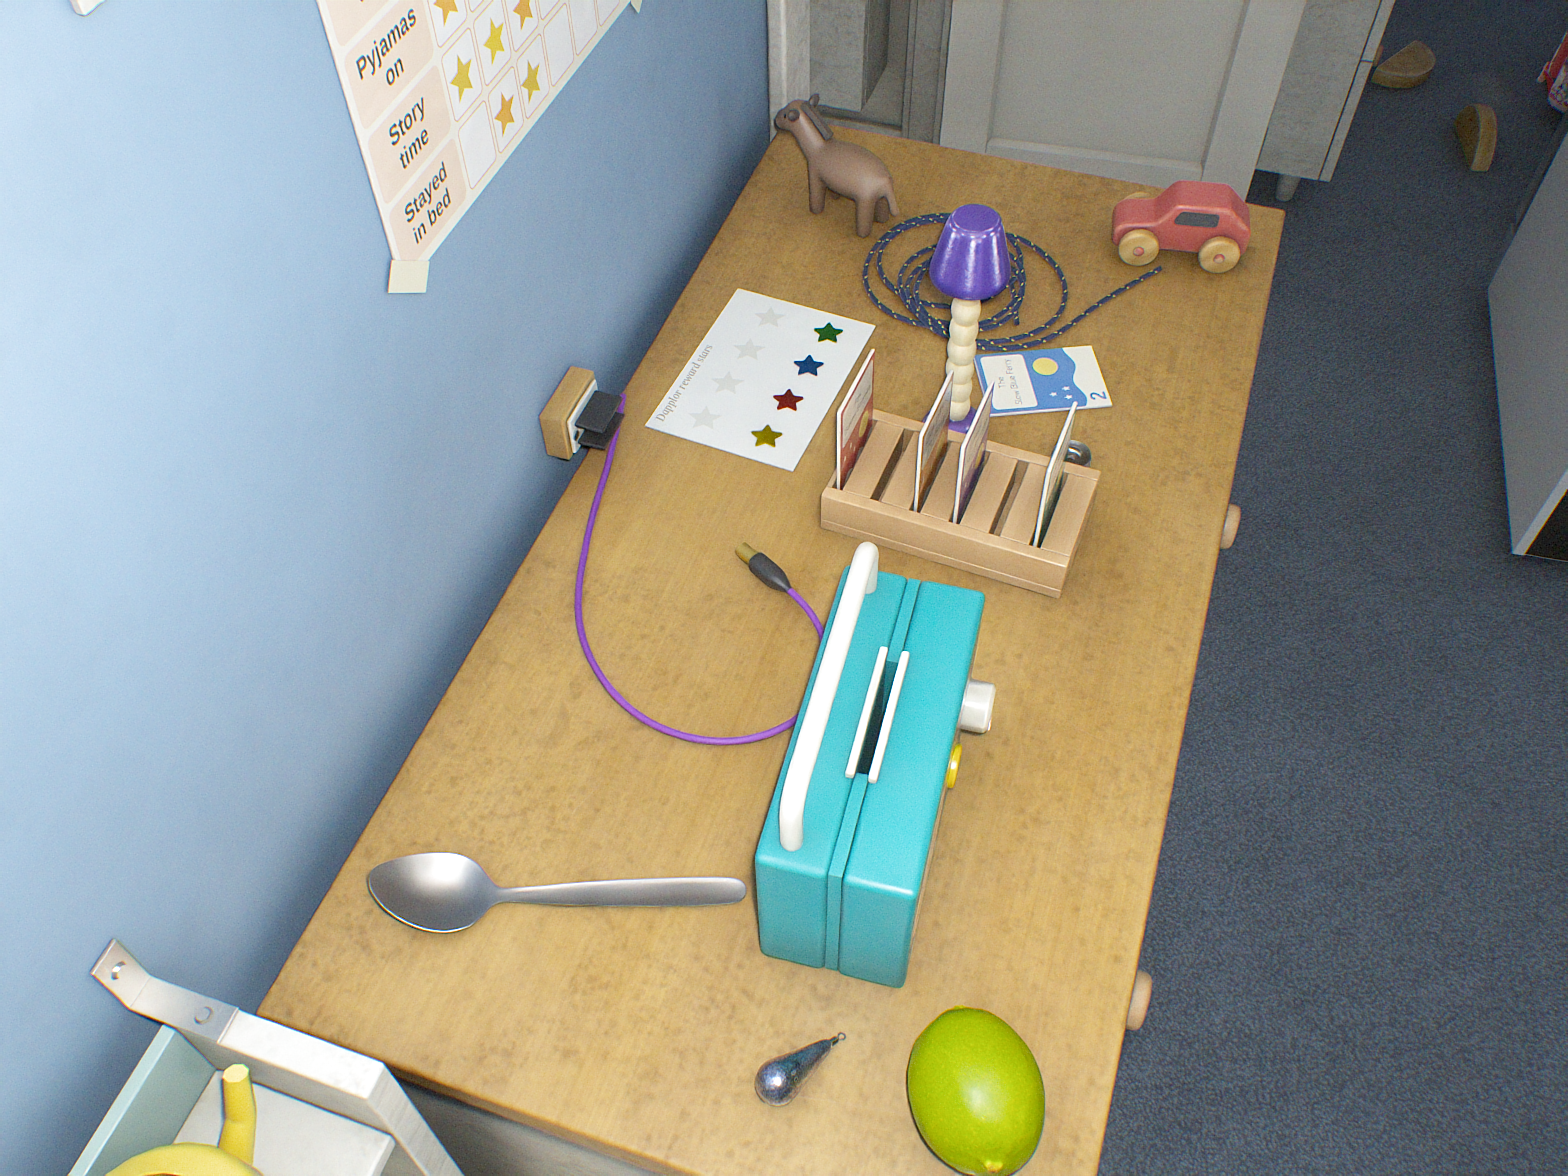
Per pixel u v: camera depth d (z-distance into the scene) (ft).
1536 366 5.988
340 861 2.405
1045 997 2.139
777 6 3.386
